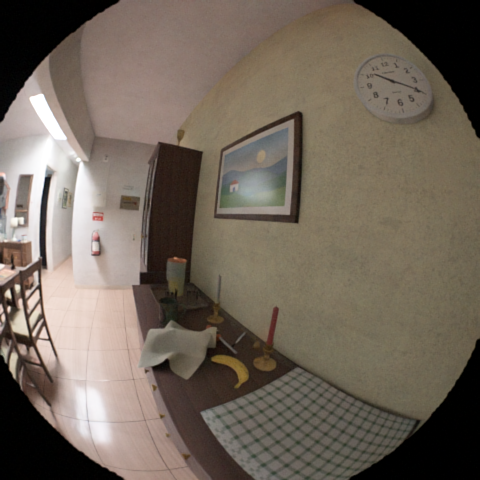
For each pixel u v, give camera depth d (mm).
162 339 592
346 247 480
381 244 391
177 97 1563
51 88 482
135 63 942
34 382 332
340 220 499
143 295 1031
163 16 495
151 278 1261
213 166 1229
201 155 1412
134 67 991
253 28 674
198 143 1531
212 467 170
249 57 920
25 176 1531
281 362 586
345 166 479
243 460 189
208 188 1271
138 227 2953
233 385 461
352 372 397
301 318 593
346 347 436
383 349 339
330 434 232
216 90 1325
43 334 1041
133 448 455
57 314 1497
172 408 334
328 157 528
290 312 636
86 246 2457
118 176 2638
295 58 597
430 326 240
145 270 1356
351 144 454
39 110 989
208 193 1266
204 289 1251
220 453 215
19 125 897
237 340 711
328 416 296
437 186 249
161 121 2078
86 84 991
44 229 2540
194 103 1694
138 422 693
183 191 1374
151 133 2428
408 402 199
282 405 361
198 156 1400
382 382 306
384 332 349
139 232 2972
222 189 1064
